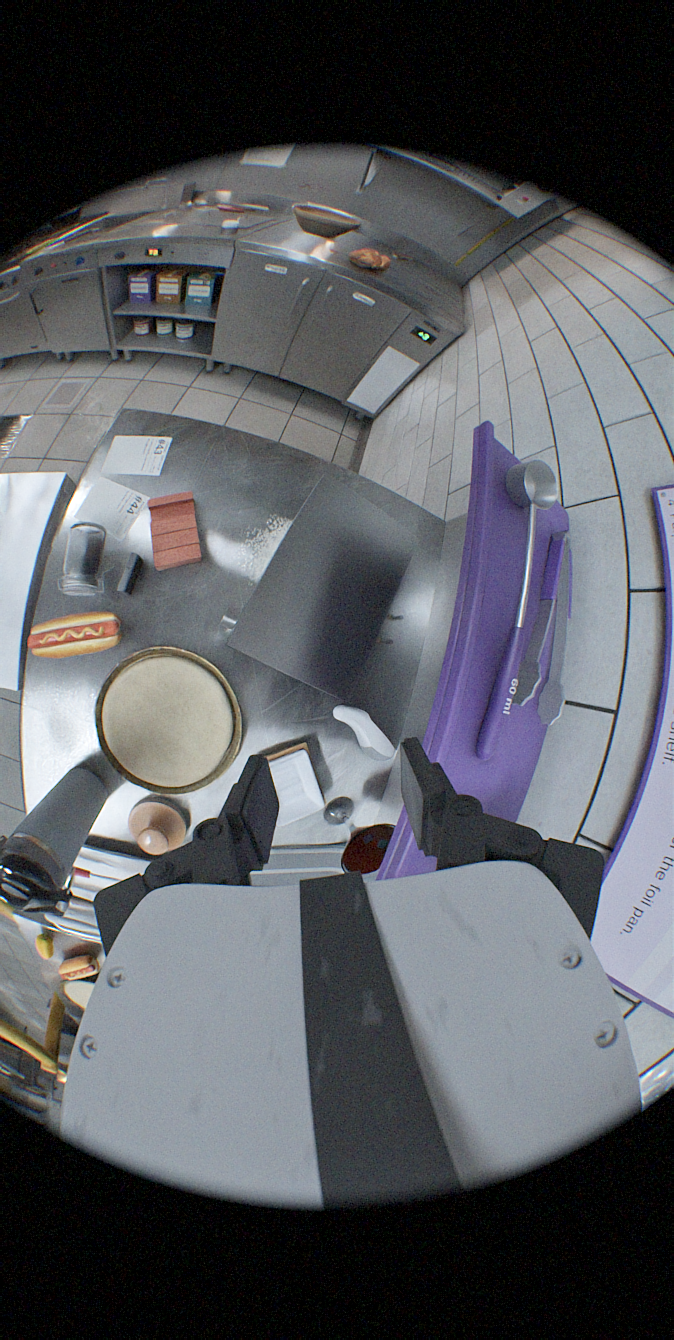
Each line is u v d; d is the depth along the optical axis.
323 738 0.503
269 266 0.349
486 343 0.459
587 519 0.290
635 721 0.217
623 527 0.239
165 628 0.394
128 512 0.346
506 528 0.257
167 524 0.352
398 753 0.554
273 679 0.462
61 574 0.320
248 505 0.414
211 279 0.419
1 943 0.707
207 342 0.820
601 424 0.233
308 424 1.262
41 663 0.322
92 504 0.320
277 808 0.128
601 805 0.230
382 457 1.034
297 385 1.197
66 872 0.194
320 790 0.472
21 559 0.295
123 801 0.389
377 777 0.553
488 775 0.281
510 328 0.357
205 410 1.059
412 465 0.794
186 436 0.356
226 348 0.795
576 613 0.310
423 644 0.558
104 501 0.327
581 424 0.268
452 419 0.618
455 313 0.520
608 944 0.136
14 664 0.312
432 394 0.732
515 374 0.384
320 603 0.414
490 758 0.278
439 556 0.553
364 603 0.438
